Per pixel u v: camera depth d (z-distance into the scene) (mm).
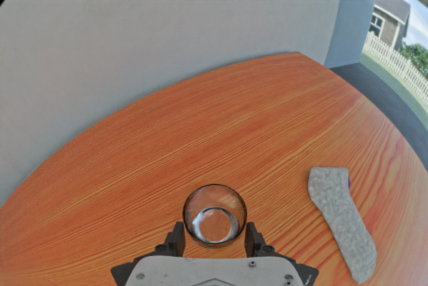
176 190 295
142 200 284
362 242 197
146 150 348
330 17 596
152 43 402
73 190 291
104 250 224
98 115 466
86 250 218
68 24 202
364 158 313
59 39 213
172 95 454
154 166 325
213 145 349
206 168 319
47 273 157
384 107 1827
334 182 263
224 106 416
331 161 315
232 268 81
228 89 458
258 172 310
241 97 436
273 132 364
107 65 371
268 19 506
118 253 224
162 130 378
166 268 78
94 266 202
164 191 294
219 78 495
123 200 283
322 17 582
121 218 263
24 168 338
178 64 506
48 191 284
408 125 1607
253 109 407
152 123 393
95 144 366
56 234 223
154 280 67
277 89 459
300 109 408
